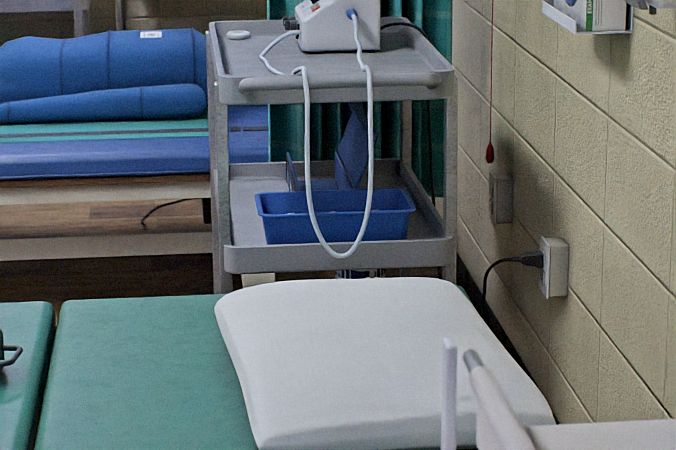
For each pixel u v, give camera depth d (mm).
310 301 2613
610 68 2952
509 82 3844
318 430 2230
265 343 2461
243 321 2583
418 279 2756
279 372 2342
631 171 2840
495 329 4108
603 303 3062
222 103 3146
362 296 2627
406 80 3066
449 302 2602
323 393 2277
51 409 2512
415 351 2393
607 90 2978
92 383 2614
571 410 3347
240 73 3342
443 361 1707
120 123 4477
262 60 3457
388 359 2363
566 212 3327
